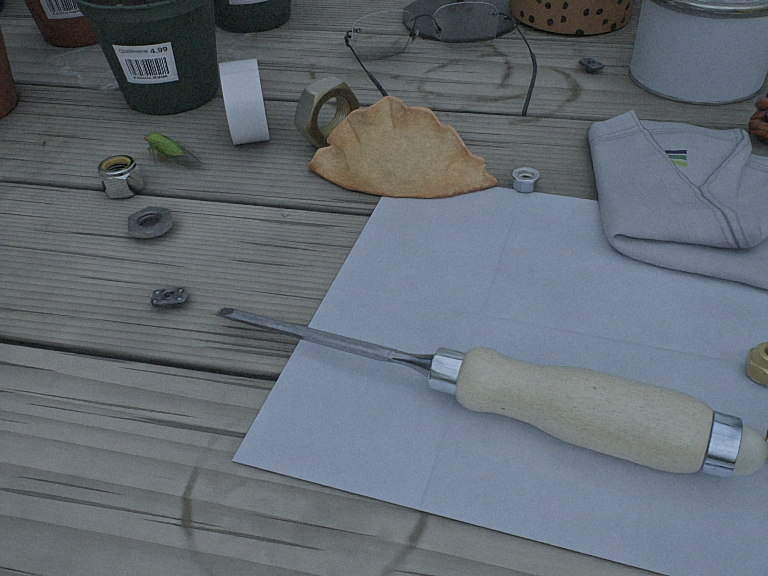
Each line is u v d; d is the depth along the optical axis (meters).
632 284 0.390
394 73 0.601
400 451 0.315
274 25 0.681
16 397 0.350
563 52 0.618
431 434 0.321
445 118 0.540
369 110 0.447
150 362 0.371
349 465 0.311
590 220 0.435
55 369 0.363
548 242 0.421
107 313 0.393
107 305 0.397
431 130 0.449
